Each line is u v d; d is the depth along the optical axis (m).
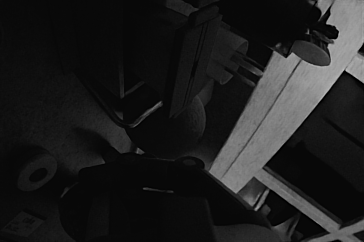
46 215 0.294
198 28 0.115
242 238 0.067
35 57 0.156
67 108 0.219
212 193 0.099
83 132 0.263
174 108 0.156
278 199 1.985
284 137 0.674
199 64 0.145
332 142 0.596
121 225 0.104
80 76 0.191
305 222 4.408
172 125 0.253
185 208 0.057
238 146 0.856
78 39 0.172
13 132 0.176
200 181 0.109
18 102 0.165
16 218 0.236
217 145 0.678
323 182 1.985
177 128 0.254
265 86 0.638
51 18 0.145
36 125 0.195
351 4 0.370
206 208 0.058
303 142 0.669
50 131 0.215
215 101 0.583
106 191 0.119
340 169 0.619
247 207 0.091
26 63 0.153
